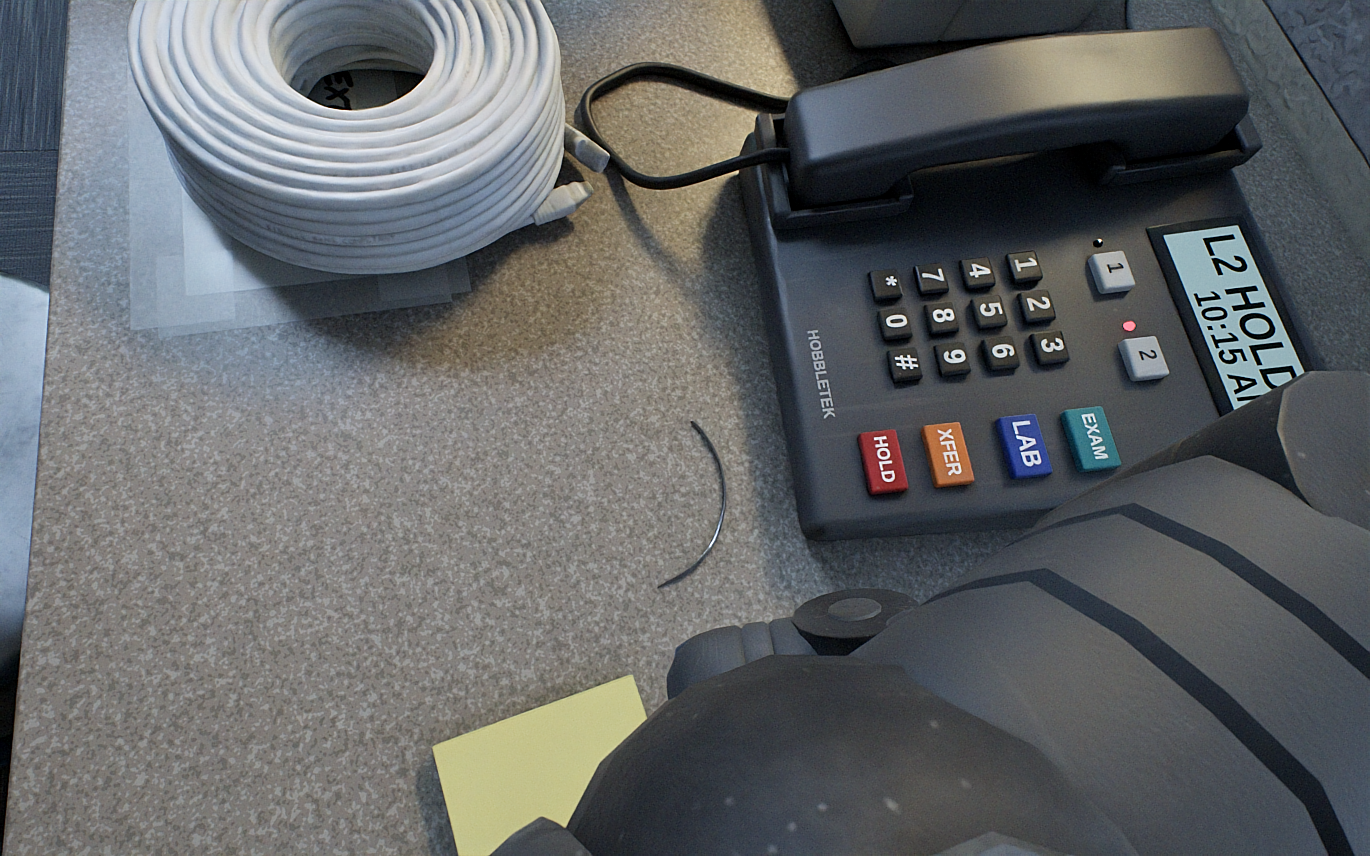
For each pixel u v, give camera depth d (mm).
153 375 264
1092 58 268
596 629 258
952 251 290
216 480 255
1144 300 275
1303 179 406
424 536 260
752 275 323
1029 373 270
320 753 230
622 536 271
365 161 243
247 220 258
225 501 253
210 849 217
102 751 221
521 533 266
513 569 261
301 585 247
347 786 228
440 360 284
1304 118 413
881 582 282
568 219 318
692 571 271
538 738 233
